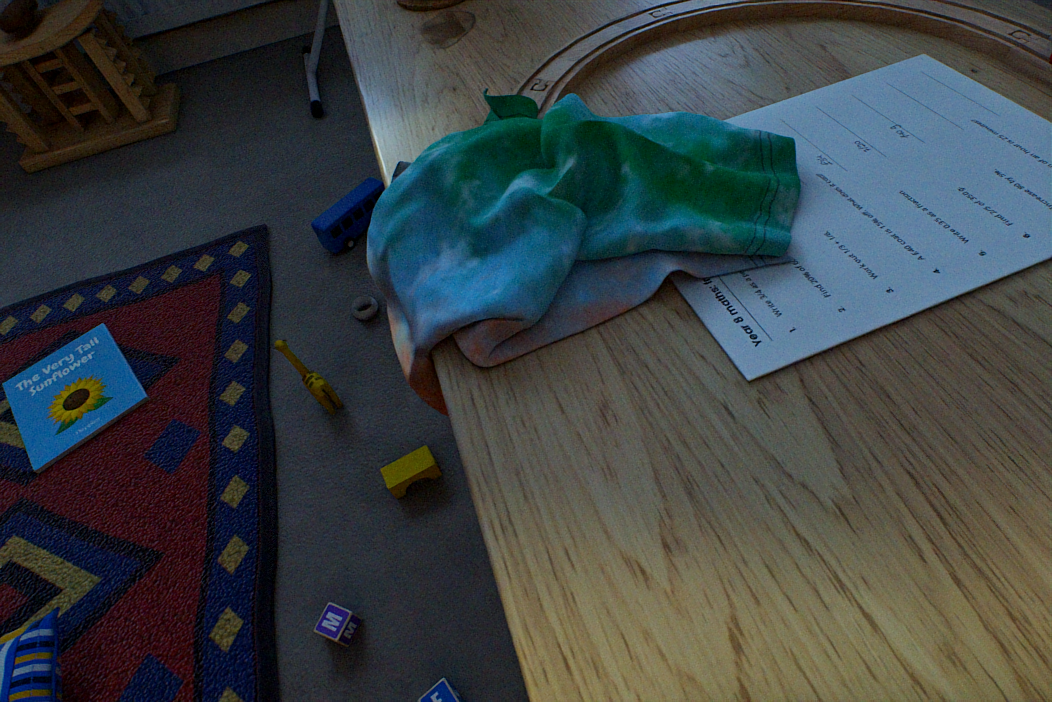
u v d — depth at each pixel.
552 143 0.366
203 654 0.658
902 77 0.431
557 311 0.331
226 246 1.119
